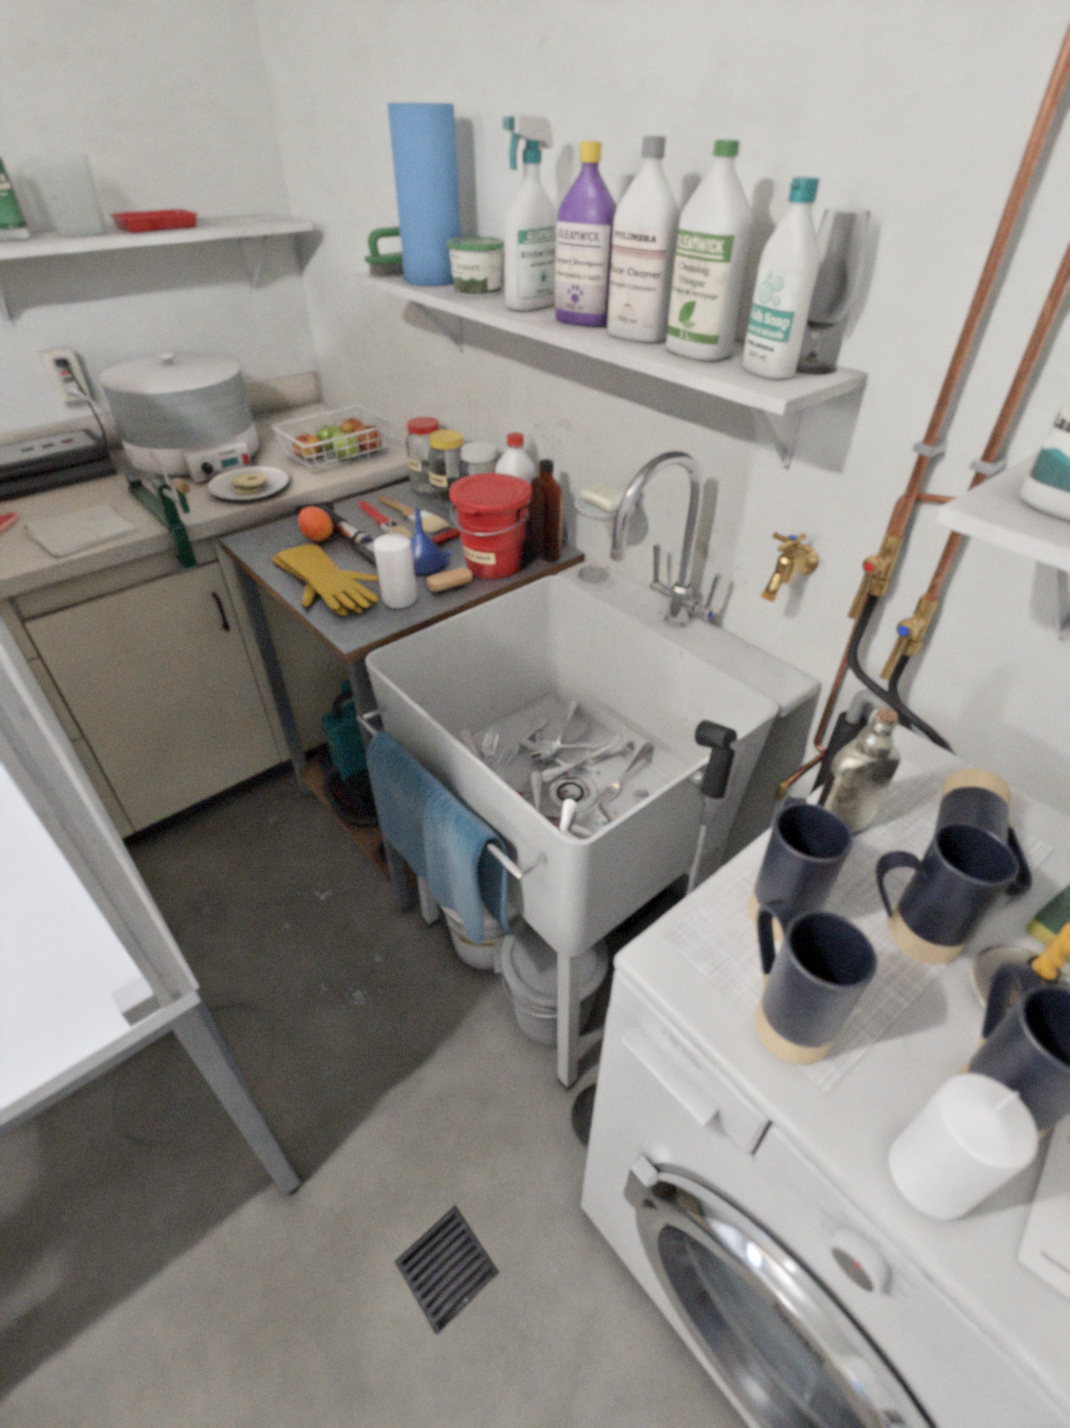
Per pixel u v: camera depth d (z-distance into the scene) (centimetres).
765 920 74.2
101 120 167.4
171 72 171.1
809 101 93.3
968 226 86.1
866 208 93.5
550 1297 130.9
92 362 189.2
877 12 84.2
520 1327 127.7
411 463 183.7
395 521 173.6
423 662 143.9
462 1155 148.4
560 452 158.0
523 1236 137.9
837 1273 73.4
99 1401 120.1
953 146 84.0
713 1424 118.6
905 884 89.2
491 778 111.0
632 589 152.9
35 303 175.9
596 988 150.1
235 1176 145.2
